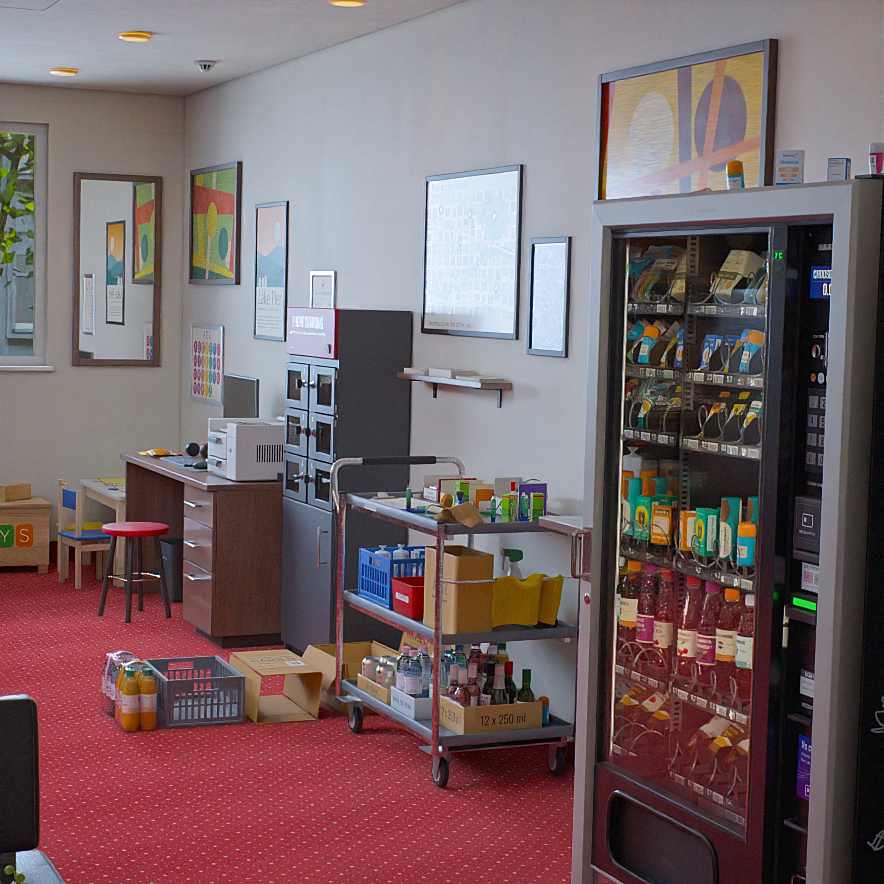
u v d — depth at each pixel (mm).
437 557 5738
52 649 7961
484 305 6809
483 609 5846
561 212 6246
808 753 3334
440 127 7185
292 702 7026
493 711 5915
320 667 6955
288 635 7889
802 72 4941
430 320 7278
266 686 7319
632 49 5787
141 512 9465
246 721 6712
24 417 10334
